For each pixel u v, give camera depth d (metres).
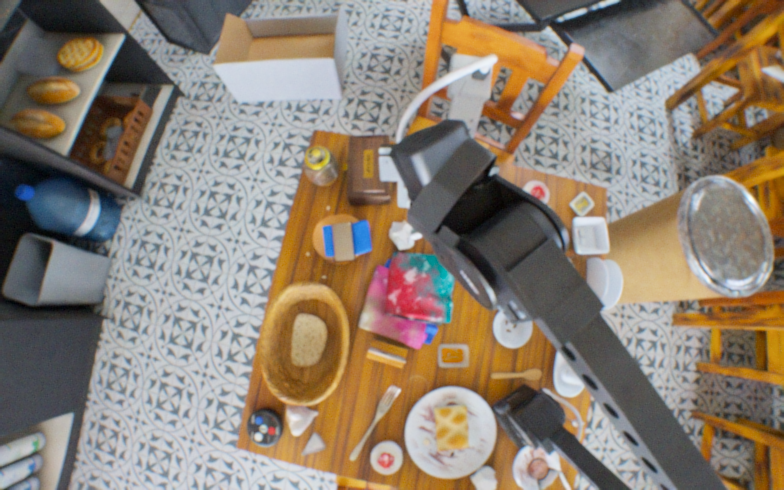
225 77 1.464
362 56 1.735
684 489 0.172
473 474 0.649
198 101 1.684
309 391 0.647
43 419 1.080
